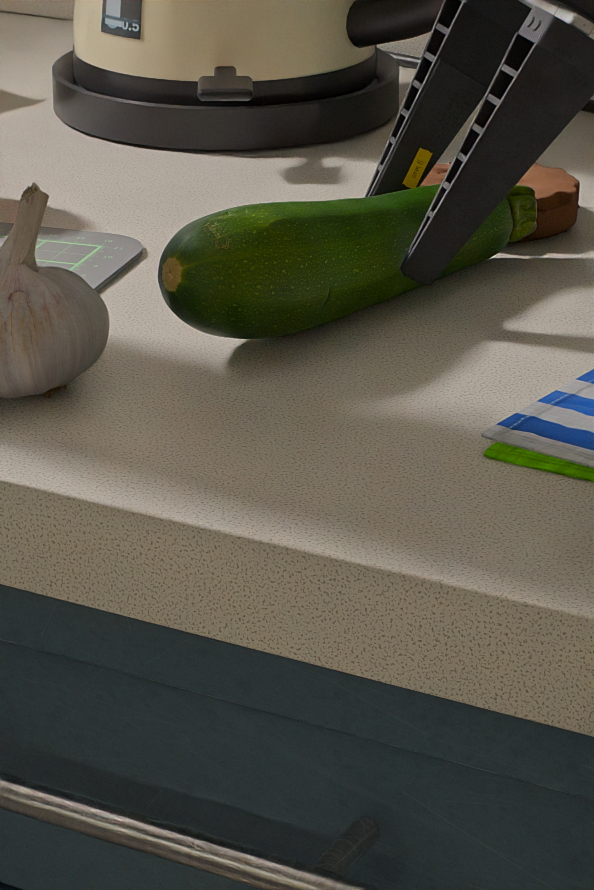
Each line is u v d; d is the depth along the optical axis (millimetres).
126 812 758
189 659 771
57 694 817
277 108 1105
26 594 797
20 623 803
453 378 830
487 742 724
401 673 696
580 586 673
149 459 760
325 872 725
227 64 1105
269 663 755
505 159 856
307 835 783
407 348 859
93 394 815
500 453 763
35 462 758
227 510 723
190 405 805
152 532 723
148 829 750
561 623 662
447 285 927
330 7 1118
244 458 761
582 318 891
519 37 855
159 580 729
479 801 743
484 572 682
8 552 756
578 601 664
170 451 767
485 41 927
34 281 793
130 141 1120
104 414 797
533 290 922
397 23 1116
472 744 727
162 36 1105
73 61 1172
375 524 713
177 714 793
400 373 835
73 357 794
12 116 1174
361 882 720
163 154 1108
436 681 690
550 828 734
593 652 660
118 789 819
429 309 900
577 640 661
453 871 758
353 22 1127
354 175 1075
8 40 1335
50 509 740
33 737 830
